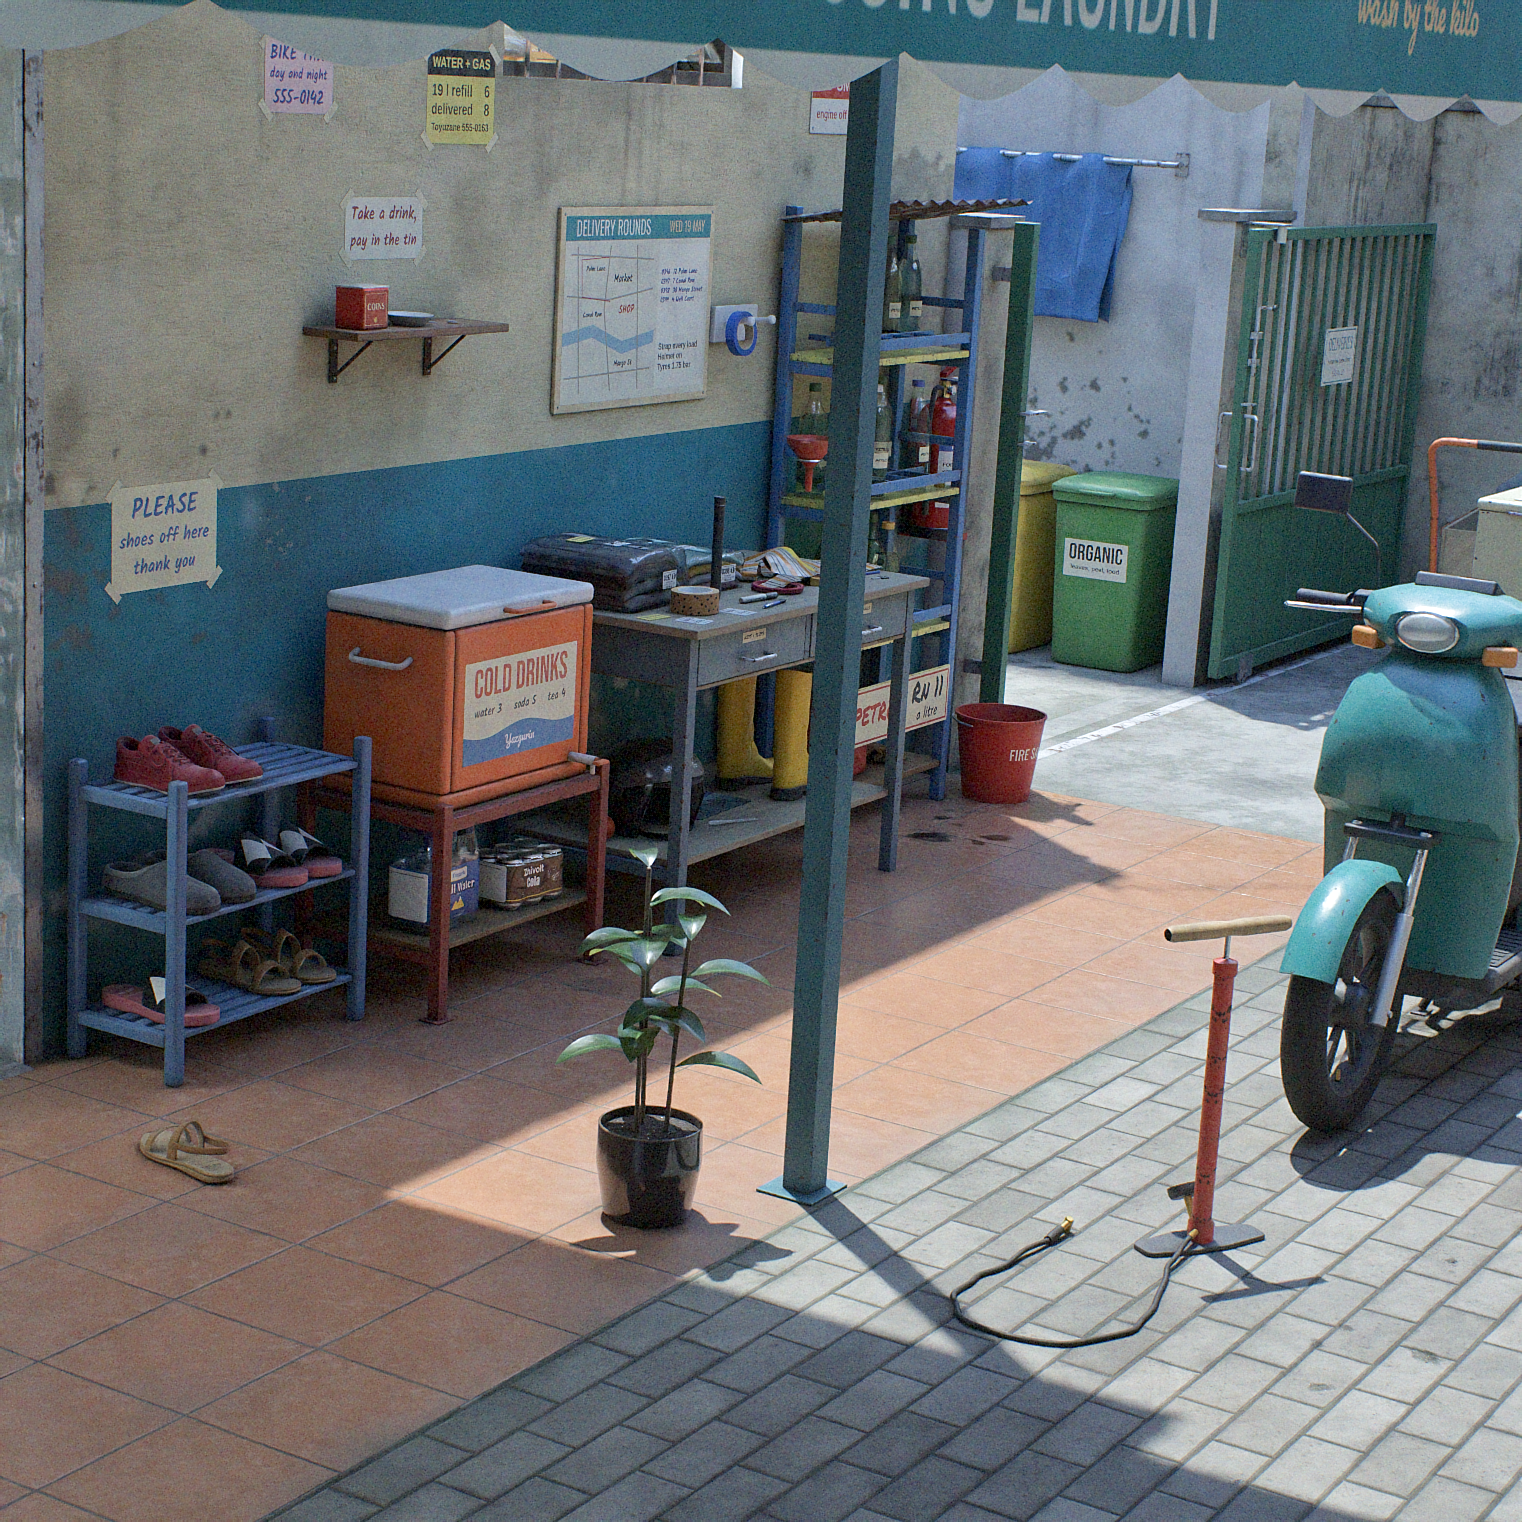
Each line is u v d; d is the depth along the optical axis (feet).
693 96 23.859
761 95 24.713
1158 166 34.330
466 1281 16.177
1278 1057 20.784
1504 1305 16.676
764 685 26.130
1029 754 27.641
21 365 18.160
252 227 19.692
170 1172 17.500
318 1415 14.493
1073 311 34.889
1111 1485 14.239
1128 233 34.992
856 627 16.992
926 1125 19.013
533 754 21.116
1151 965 22.815
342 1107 18.737
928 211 26.043
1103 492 33.943
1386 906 19.204
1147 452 35.315
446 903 20.324
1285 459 34.166
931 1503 13.952
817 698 17.064
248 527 20.149
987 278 27.830
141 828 19.739
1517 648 19.402
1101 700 32.737
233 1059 19.511
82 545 18.835
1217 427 33.079
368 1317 15.646
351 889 20.236
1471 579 19.685
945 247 27.853
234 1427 14.319
